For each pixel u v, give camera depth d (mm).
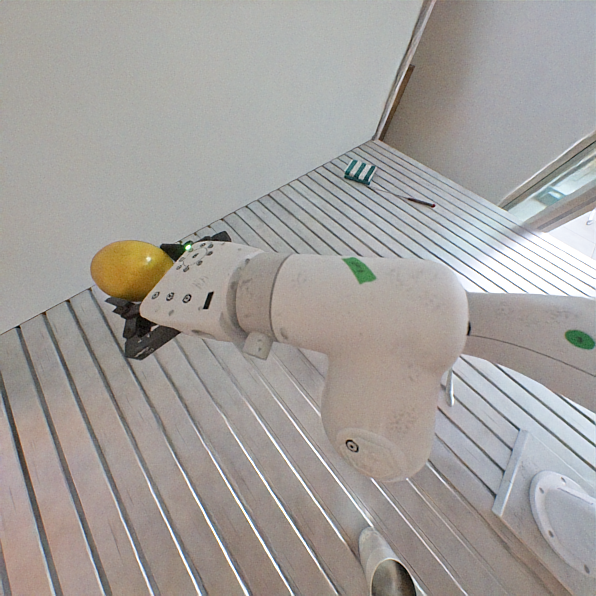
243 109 407
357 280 96
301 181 687
